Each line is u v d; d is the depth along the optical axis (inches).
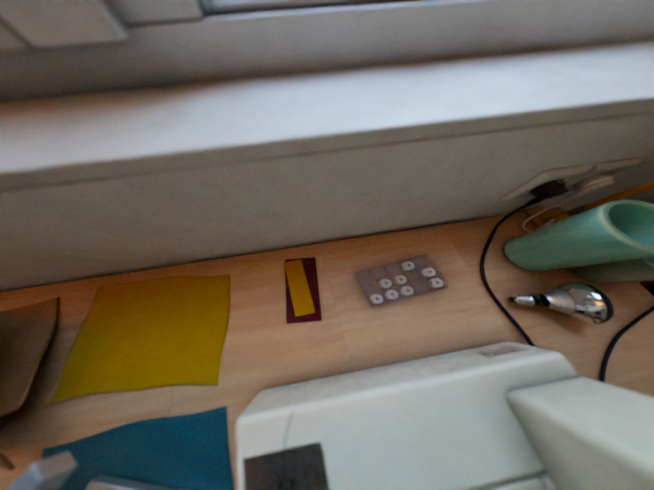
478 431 7.90
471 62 8.26
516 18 7.54
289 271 14.39
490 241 15.33
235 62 7.40
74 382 11.49
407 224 15.69
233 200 8.57
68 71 6.87
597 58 8.28
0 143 6.06
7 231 8.03
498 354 10.11
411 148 7.28
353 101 6.93
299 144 6.24
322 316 13.08
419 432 7.91
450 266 14.64
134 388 11.32
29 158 5.70
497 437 7.81
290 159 6.80
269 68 7.76
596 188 11.82
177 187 7.20
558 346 12.06
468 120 6.45
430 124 6.36
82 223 8.35
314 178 8.04
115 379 11.53
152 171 6.31
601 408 6.48
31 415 10.82
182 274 14.63
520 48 8.59
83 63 6.74
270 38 6.92
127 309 13.45
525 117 6.74
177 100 7.13
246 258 15.18
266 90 7.38
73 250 10.54
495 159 8.90
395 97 7.02
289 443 7.81
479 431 7.90
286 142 6.08
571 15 7.74
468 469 7.40
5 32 5.47
